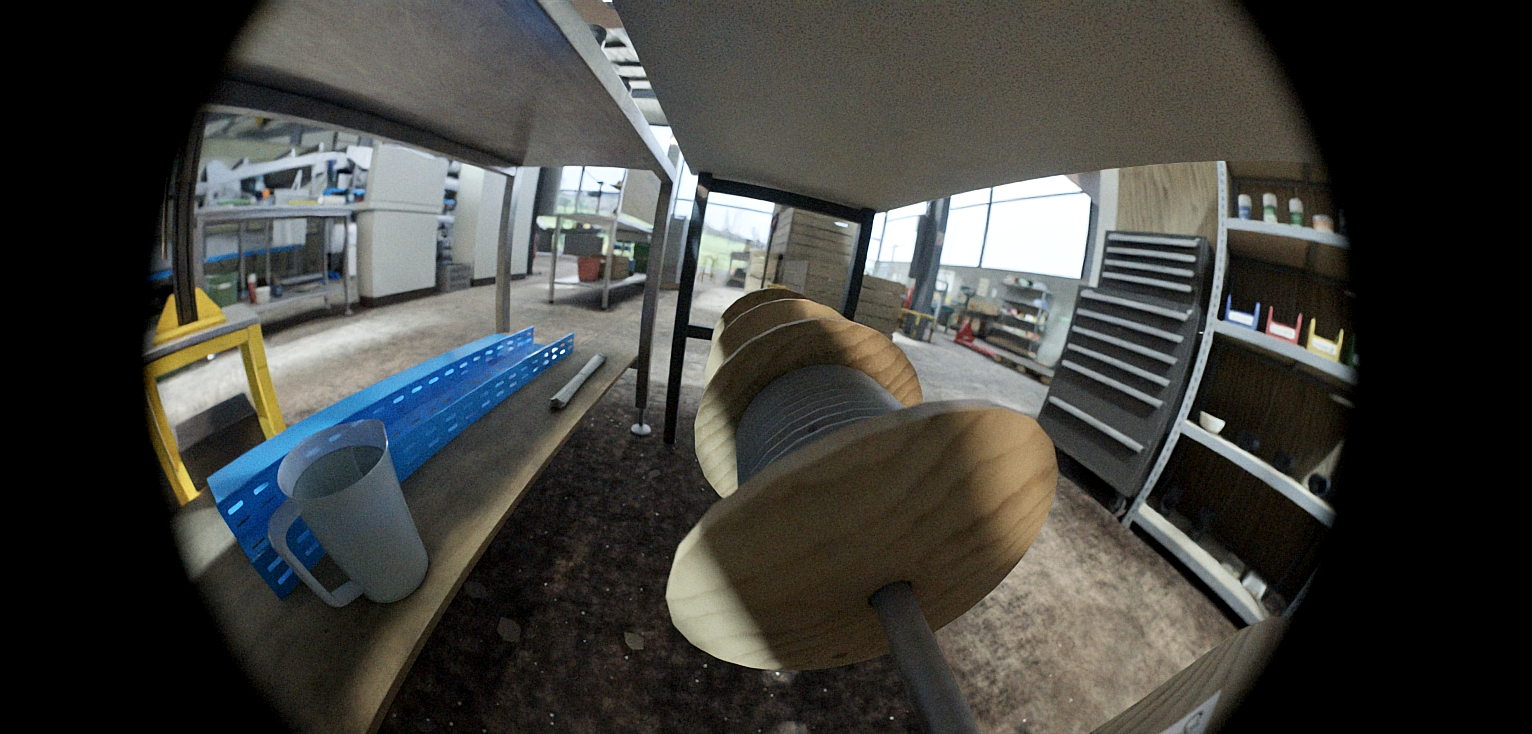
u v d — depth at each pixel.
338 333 0.981
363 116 0.209
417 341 1.250
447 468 0.316
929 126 0.322
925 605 0.181
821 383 0.299
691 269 0.882
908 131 0.356
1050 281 6.152
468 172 2.552
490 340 0.776
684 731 0.248
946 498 0.142
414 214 1.768
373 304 1.538
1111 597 0.378
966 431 0.130
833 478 0.130
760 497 0.130
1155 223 0.787
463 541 0.230
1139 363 0.738
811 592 0.157
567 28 0.174
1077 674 0.227
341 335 0.976
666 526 0.681
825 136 0.451
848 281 0.939
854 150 0.480
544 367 0.706
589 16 2.963
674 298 4.298
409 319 1.524
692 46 0.249
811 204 0.855
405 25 0.096
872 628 0.184
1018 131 0.244
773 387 0.331
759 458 0.253
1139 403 0.716
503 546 0.476
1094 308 0.999
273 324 0.664
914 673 0.104
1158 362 0.642
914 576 0.163
